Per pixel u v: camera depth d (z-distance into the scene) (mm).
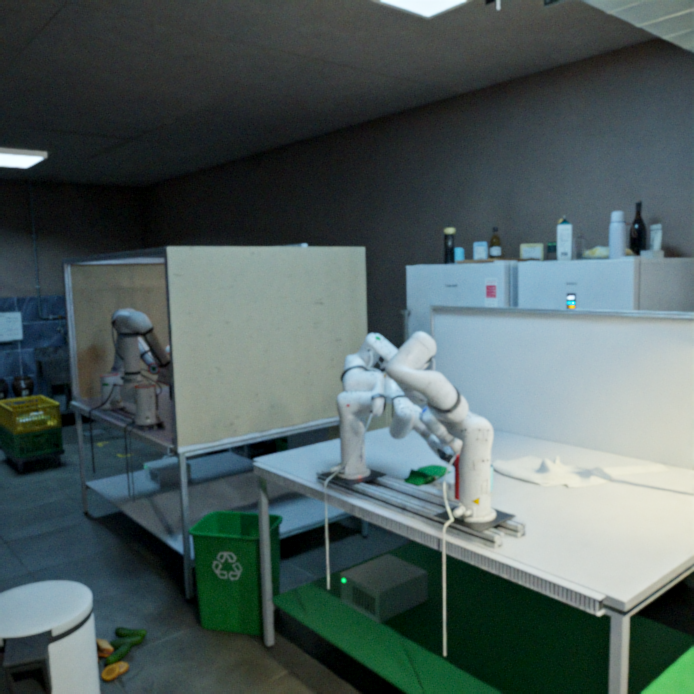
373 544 4076
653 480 2439
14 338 7479
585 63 3621
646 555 1811
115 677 2754
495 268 3370
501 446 2966
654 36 3289
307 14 2904
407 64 3655
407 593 2826
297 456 2896
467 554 1912
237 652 2942
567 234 3331
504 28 3137
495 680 2327
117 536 4304
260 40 3213
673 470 2549
